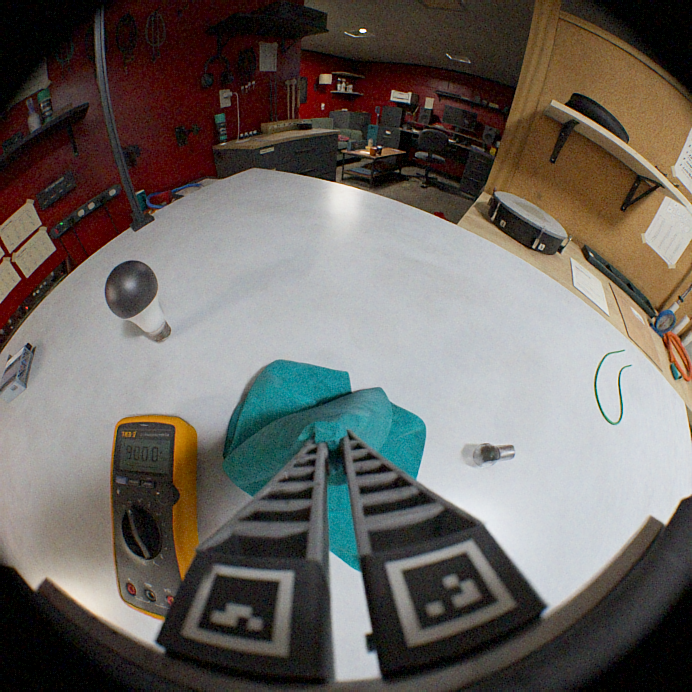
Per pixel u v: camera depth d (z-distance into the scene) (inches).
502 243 19.84
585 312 13.57
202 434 7.18
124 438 5.31
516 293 13.38
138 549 3.42
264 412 7.04
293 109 44.83
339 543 5.17
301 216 16.40
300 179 21.91
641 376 10.32
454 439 7.90
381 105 124.30
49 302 9.88
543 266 18.68
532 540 5.39
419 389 9.03
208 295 11.07
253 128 43.66
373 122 137.93
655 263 17.04
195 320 10.07
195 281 11.65
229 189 20.27
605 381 9.83
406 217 17.64
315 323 10.50
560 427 8.16
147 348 8.88
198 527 5.27
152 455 5.28
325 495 2.43
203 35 15.57
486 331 11.12
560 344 11.18
